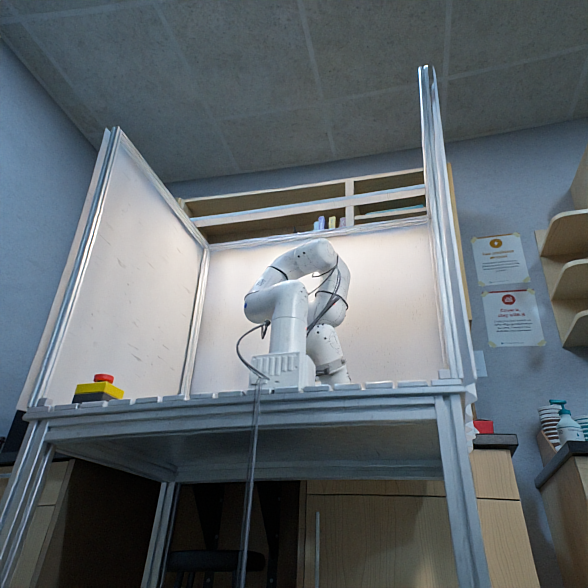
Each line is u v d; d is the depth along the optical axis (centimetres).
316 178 298.3
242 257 190.9
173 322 168.6
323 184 252.9
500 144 279.5
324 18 229.6
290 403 93.4
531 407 211.4
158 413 99.5
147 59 250.4
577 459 146.2
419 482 145.6
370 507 145.3
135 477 205.5
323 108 269.6
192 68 253.0
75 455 115.7
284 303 108.9
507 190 264.4
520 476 200.6
